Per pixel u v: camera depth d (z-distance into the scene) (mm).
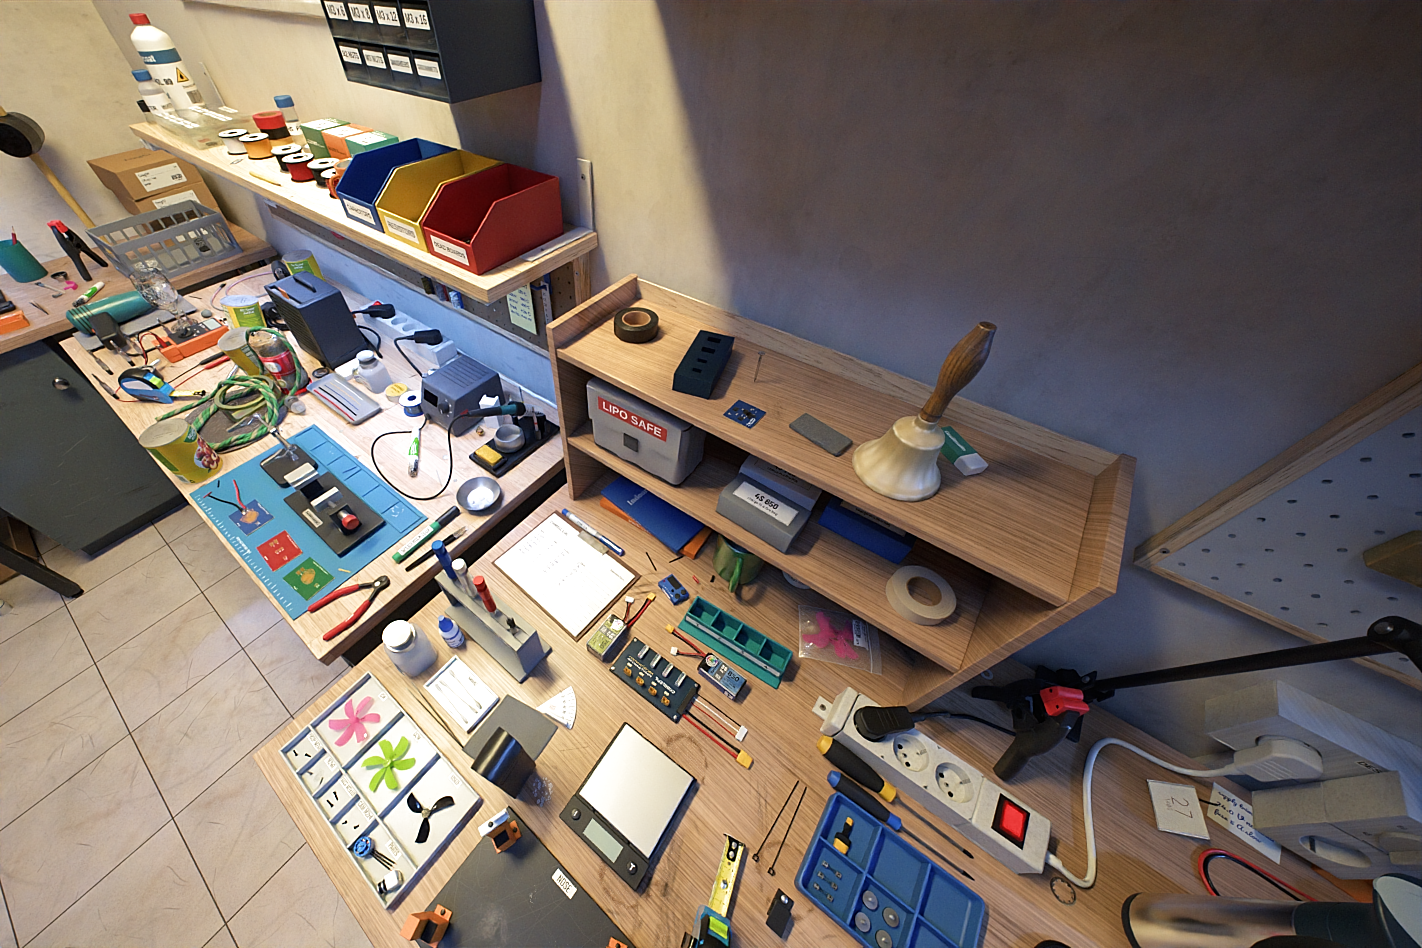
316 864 1115
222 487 892
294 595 745
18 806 1198
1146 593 525
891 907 500
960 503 447
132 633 1491
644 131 571
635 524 820
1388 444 339
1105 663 606
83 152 1499
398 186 690
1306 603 423
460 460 933
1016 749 548
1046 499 448
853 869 517
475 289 615
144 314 1286
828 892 508
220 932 1042
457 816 556
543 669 668
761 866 526
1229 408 396
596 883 518
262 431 977
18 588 1600
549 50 585
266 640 1470
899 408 535
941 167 420
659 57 511
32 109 1390
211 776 1235
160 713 1337
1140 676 509
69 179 1503
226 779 1230
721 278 624
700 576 760
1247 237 339
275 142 1010
